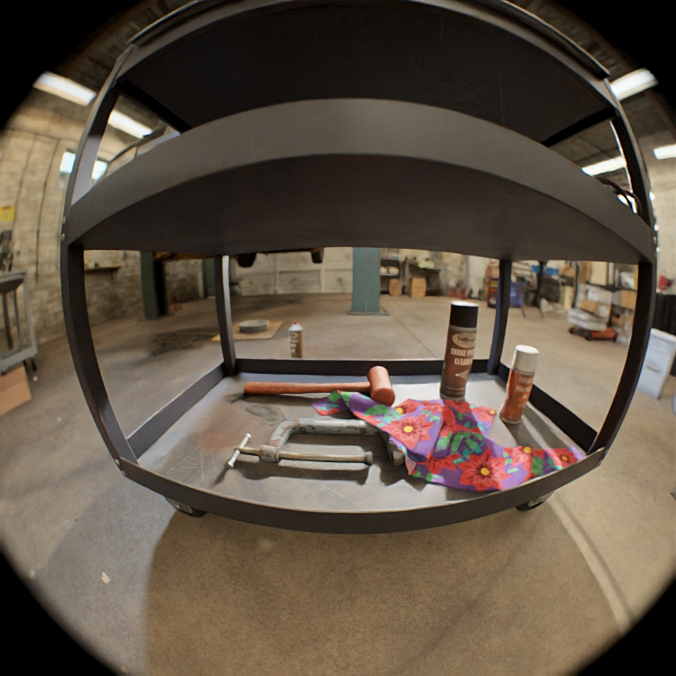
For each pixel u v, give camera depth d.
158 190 0.106
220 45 0.081
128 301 3.285
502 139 0.093
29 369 0.599
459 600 0.155
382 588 0.199
